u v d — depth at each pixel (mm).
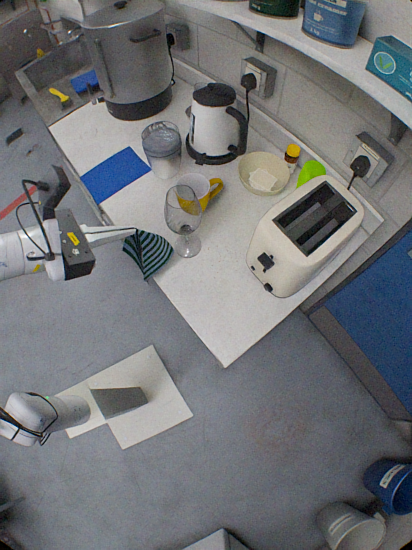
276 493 1266
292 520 1189
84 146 933
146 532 1172
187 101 1003
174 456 1361
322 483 1270
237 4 444
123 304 1660
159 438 1398
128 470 1325
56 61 1351
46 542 1070
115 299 1671
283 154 901
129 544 1130
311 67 588
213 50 816
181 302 736
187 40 854
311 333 1588
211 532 1179
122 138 938
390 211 691
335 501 1215
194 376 1519
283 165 819
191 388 1497
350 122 619
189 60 957
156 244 666
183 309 730
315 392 1471
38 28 2034
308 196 618
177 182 736
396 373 1092
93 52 686
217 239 794
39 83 1398
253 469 1327
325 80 586
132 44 660
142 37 628
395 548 673
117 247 1785
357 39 401
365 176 647
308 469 1310
